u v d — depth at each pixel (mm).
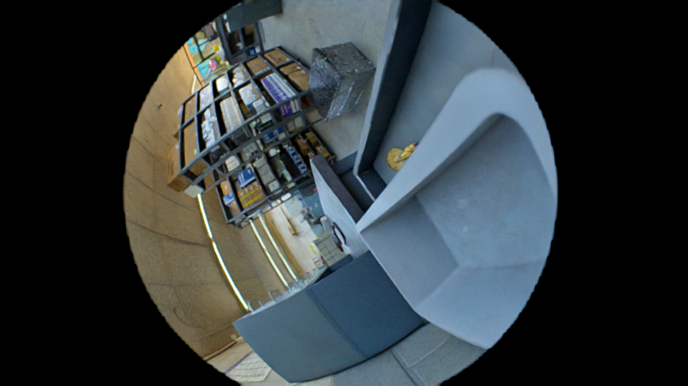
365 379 246
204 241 2145
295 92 1819
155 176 1402
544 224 76
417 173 79
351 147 2574
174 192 1836
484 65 78
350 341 364
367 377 253
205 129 1698
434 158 64
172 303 775
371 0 608
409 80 173
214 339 957
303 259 6845
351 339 367
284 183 3530
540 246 82
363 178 391
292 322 381
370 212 177
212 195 3304
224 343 1042
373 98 190
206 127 1710
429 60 129
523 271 103
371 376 252
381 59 137
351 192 528
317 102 1711
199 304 1190
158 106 1549
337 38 1233
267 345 344
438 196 246
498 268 163
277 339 357
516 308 69
